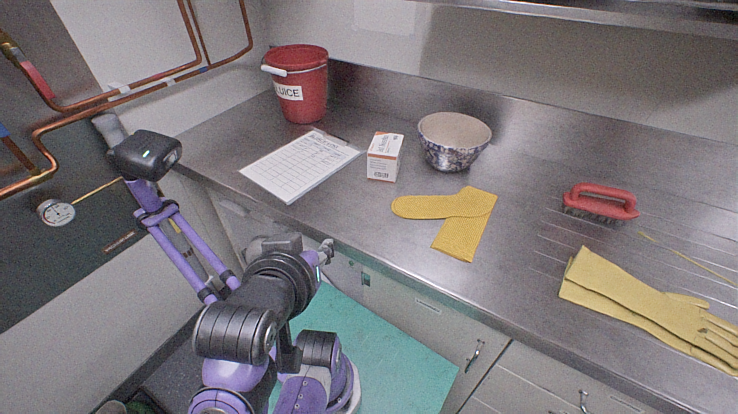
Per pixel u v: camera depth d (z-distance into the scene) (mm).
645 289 607
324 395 447
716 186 776
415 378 691
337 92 1215
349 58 1115
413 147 1004
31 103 741
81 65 793
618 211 735
